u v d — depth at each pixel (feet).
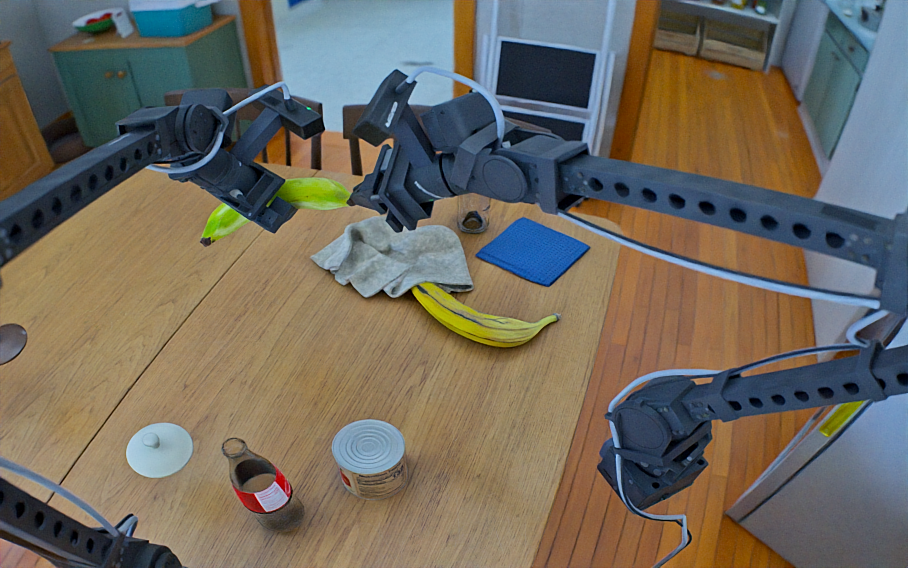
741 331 6.212
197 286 3.410
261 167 2.502
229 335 3.138
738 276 1.421
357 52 11.867
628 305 6.531
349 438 2.369
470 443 2.659
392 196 2.212
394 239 3.568
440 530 2.358
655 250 1.580
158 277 3.474
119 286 3.428
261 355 3.039
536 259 3.480
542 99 6.969
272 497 2.080
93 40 7.352
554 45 6.516
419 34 12.620
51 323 3.217
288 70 11.299
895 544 3.176
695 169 8.531
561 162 1.824
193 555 2.258
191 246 3.671
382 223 3.598
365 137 1.934
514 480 2.517
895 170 4.600
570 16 6.362
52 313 3.276
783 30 11.367
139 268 3.538
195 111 1.947
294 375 2.947
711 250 7.187
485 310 3.234
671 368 5.889
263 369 2.975
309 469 2.573
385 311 3.242
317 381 2.919
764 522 4.279
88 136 8.744
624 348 6.097
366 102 10.075
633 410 2.099
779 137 9.445
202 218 3.875
